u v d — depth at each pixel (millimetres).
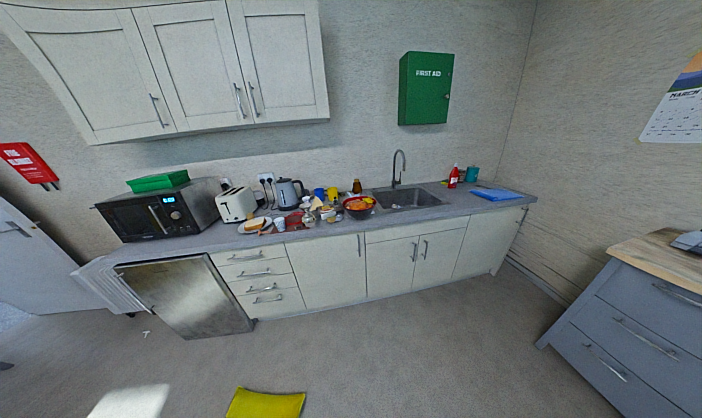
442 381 901
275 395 841
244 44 709
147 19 593
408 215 997
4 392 859
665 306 498
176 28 634
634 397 574
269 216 1104
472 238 1226
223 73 747
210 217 1032
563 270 1199
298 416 770
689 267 483
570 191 1110
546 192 1270
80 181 1037
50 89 802
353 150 1340
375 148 1364
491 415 743
